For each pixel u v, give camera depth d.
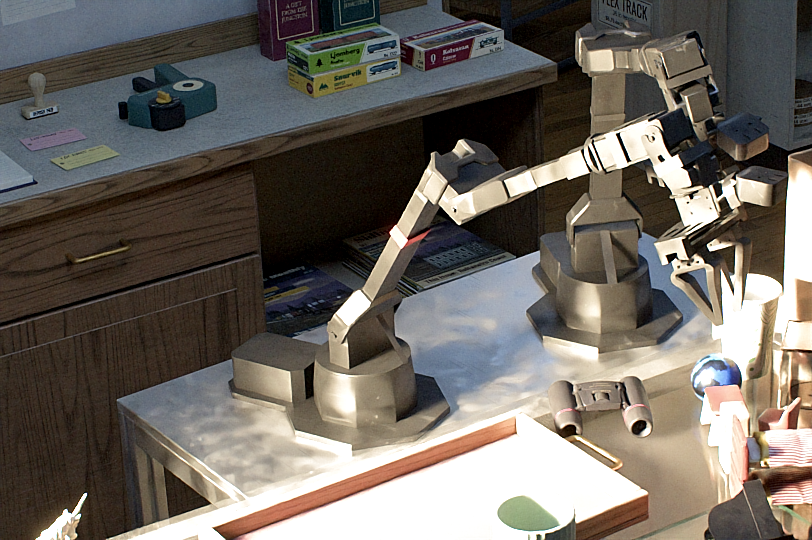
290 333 3.746
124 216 3.424
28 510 3.514
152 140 3.499
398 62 3.714
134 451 2.811
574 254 2.912
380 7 4.044
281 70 3.787
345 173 4.138
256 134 3.502
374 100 3.624
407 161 4.207
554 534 2.006
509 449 2.395
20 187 3.333
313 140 3.541
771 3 5.374
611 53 2.641
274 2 3.791
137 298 3.491
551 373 2.826
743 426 2.313
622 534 2.654
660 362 2.611
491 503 2.290
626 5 5.527
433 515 2.273
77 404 3.495
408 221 2.551
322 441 2.679
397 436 2.671
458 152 2.512
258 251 3.609
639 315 2.916
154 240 3.470
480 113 3.993
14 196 3.305
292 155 4.058
